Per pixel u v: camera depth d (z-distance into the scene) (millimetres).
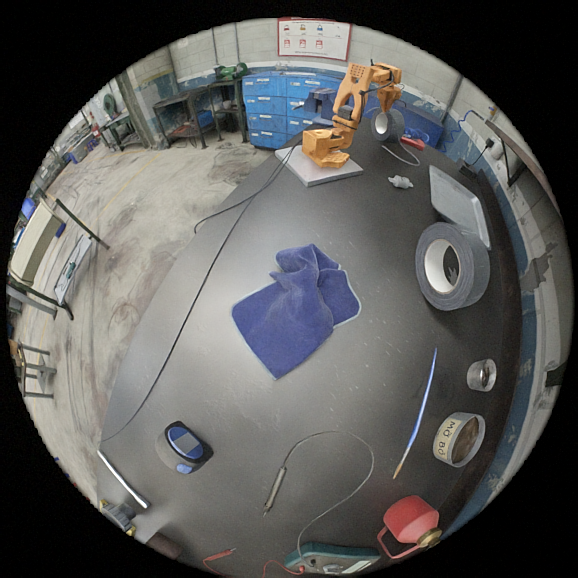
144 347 259
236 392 244
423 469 193
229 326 273
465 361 252
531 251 204
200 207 1468
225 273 299
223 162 1689
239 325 271
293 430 229
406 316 279
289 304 249
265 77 875
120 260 1320
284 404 240
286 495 192
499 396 202
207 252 311
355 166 372
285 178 371
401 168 409
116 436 201
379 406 237
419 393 240
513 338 223
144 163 1856
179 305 282
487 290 297
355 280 297
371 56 586
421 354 259
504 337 253
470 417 177
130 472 178
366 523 161
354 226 330
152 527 125
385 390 244
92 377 987
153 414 225
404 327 273
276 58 861
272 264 304
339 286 288
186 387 243
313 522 170
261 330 261
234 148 1789
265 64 953
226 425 229
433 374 248
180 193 1547
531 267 205
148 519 134
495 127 151
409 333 270
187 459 160
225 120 1777
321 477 203
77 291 1228
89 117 1336
